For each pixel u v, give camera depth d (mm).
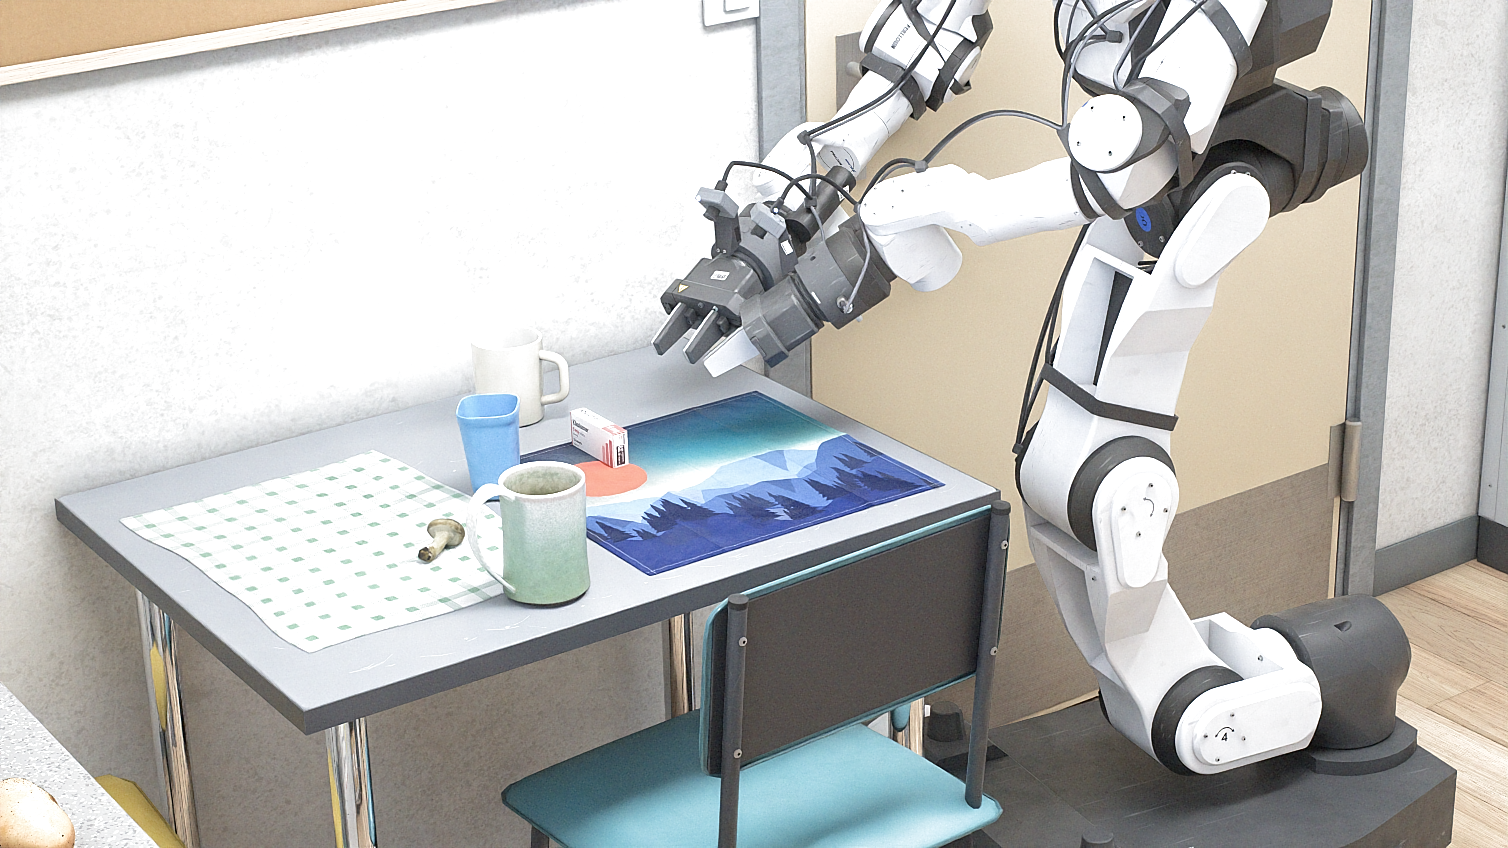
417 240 2974
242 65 2788
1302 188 3014
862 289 2779
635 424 2952
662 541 2656
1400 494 4134
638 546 2646
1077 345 3067
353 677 2396
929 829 2658
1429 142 3928
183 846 2682
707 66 3133
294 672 2408
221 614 2525
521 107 3001
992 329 3526
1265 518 3961
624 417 2976
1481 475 4241
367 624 2494
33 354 2747
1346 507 4067
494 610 2519
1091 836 3030
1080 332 3063
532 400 2950
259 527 2713
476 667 2435
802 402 3006
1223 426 3849
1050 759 3361
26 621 2832
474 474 2751
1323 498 4026
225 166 2811
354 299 2949
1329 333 3924
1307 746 3336
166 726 2860
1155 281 2936
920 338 3456
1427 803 3272
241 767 3044
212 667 2982
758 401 3008
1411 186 3934
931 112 3354
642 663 3345
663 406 3005
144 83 2731
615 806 2688
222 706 3005
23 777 1871
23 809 1739
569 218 3083
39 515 2805
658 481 2799
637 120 3098
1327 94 3044
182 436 2875
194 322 2843
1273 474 3944
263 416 2926
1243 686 3179
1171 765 3202
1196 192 2938
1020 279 3529
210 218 2818
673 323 2946
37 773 1876
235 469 2861
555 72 3014
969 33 3115
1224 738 3177
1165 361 3013
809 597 2441
